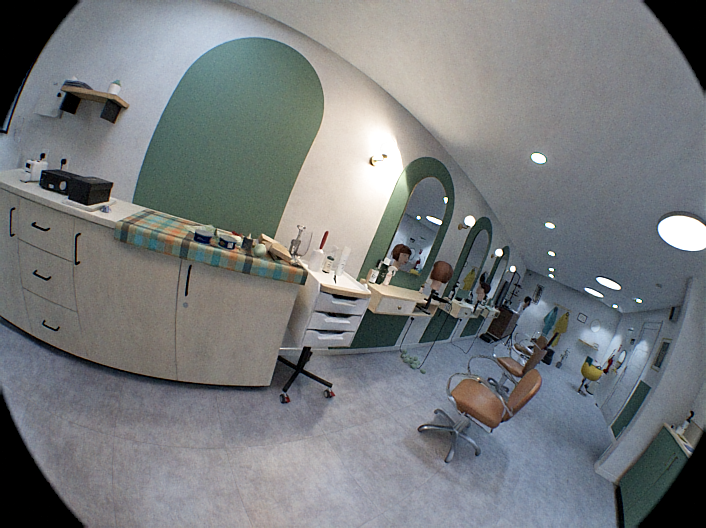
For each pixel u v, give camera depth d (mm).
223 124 885
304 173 1283
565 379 3238
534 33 351
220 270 816
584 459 763
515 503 555
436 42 707
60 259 286
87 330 421
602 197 970
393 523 517
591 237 1601
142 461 303
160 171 769
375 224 1737
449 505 634
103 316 488
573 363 3834
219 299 847
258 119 984
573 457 854
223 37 632
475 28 507
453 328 3378
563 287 4701
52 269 250
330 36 871
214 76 727
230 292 870
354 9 615
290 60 912
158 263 638
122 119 504
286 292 1036
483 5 357
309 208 1387
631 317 2271
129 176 665
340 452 936
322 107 1155
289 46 861
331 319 1181
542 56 439
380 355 2296
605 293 2792
